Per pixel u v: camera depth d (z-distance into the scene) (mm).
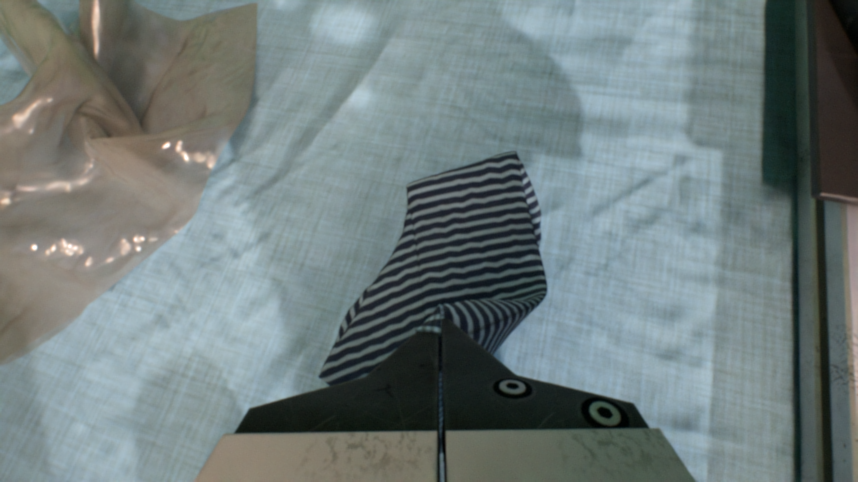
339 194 259
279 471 57
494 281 222
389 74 286
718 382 195
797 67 241
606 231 227
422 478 56
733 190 225
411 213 241
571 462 58
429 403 73
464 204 238
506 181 236
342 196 258
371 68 290
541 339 213
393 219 248
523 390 76
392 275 232
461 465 58
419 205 239
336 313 233
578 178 240
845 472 157
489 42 283
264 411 71
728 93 245
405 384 81
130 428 227
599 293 217
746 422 189
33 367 248
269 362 229
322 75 294
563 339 212
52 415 236
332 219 254
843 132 191
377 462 58
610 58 265
